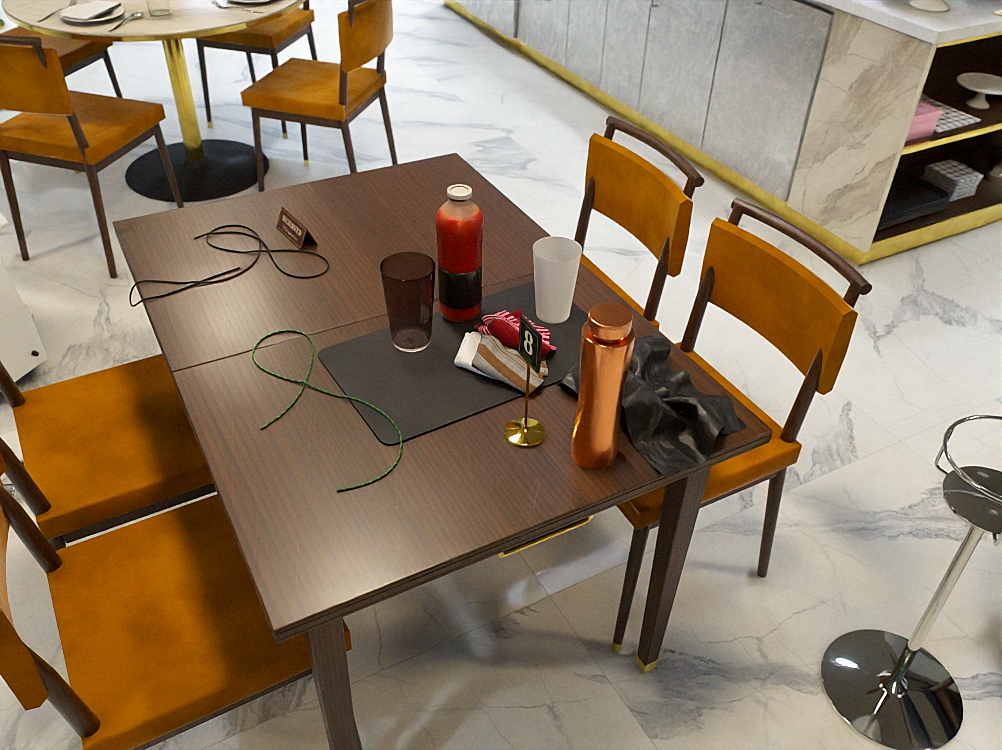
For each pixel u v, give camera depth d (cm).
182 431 181.5
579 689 190.1
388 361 156.2
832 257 171.2
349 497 130.8
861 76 299.6
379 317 167.4
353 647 196.7
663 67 390.8
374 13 312.5
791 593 211.7
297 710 184.4
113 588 150.3
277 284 175.4
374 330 164.1
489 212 201.3
